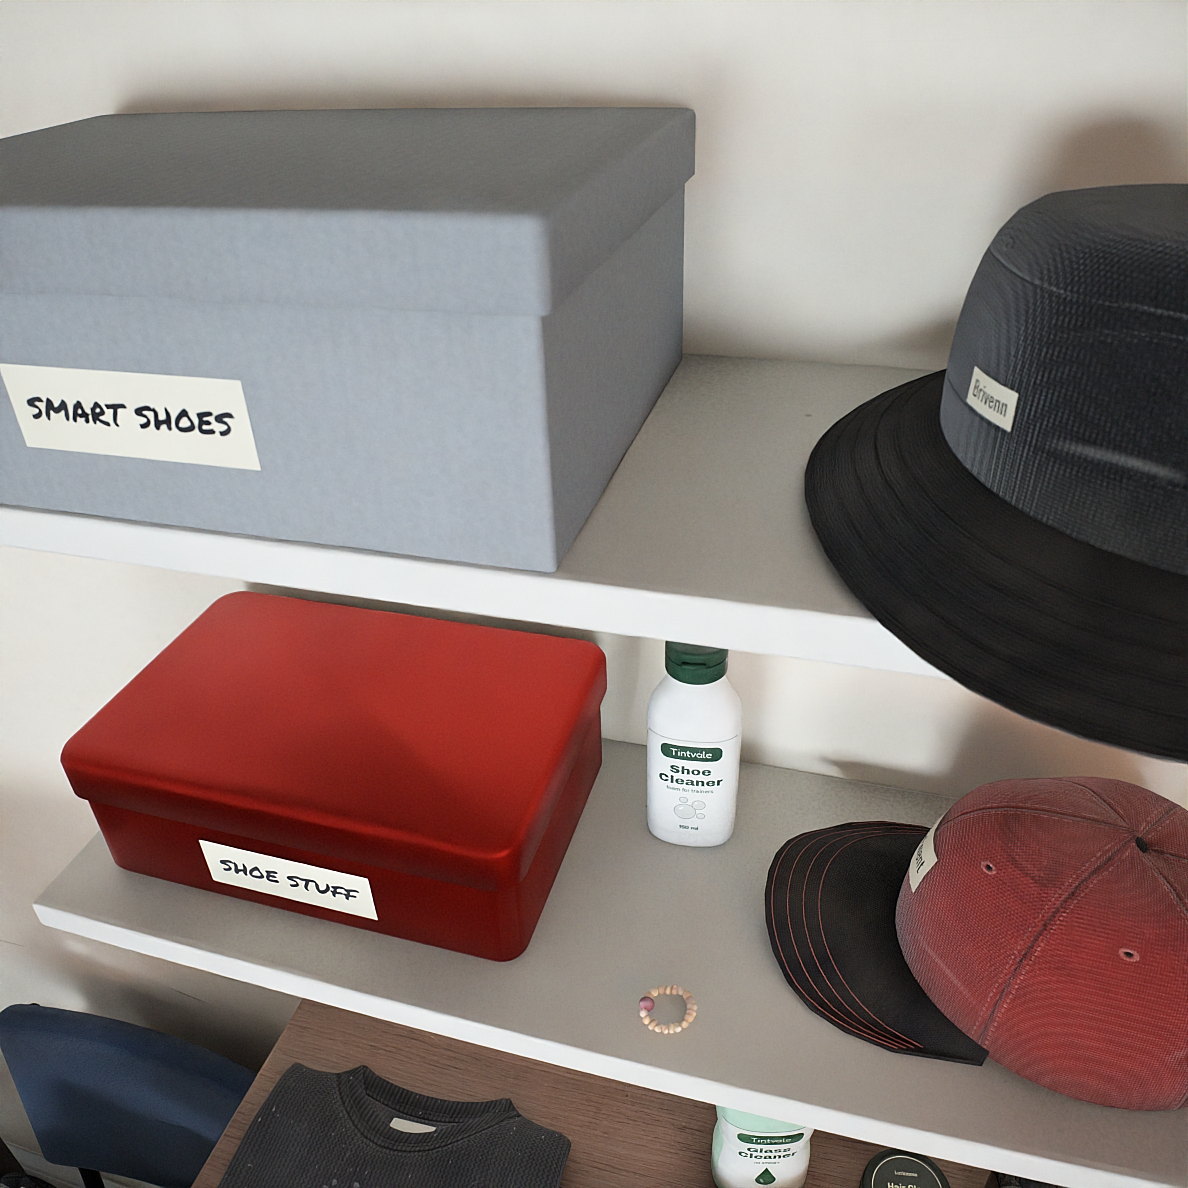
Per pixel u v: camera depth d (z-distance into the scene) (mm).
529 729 572
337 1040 952
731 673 649
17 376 375
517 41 479
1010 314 306
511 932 539
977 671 293
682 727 569
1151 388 272
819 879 572
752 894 590
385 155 379
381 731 575
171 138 450
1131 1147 453
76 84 556
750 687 651
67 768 565
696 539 370
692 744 573
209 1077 1011
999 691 287
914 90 442
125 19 527
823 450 404
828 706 641
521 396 318
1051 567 296
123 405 367
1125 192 328
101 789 566
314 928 580
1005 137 442
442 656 634
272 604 693
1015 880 469
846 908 555
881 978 521
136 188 345
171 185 346
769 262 502
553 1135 834
